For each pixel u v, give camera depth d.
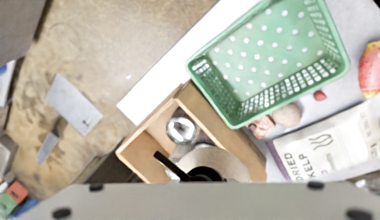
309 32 0.356
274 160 0.583
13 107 2.205
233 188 0.076
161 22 1.118
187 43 0.481
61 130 2.205
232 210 0.060
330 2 0.318
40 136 2.345
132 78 1.448
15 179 3.429
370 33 0.319
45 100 1.937
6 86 1.784
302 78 0.384
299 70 0.406
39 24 1.414
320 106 0.435
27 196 3.667
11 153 2.646
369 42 0.327
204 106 0.478
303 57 0.388
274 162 0.587
